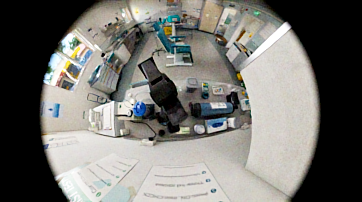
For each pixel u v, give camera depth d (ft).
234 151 0.717
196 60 5.705
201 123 2.150
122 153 0.816
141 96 2.181
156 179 0.424
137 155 0.892
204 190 0.267
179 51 3.732
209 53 5.970
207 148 1.130
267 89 0.173
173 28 3.904
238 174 0.291
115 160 0.530
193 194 0.247
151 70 0.652
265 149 0.174
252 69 0.249
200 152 1.023
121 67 4.977
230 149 0.825
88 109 2.161
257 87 0.259
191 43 6.122
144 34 6.421
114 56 3.451
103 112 1.741
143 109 1.498
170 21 2.727
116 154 0.699
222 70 5.719
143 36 6.382
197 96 2.229
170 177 0.474
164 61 5.587
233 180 0.258
